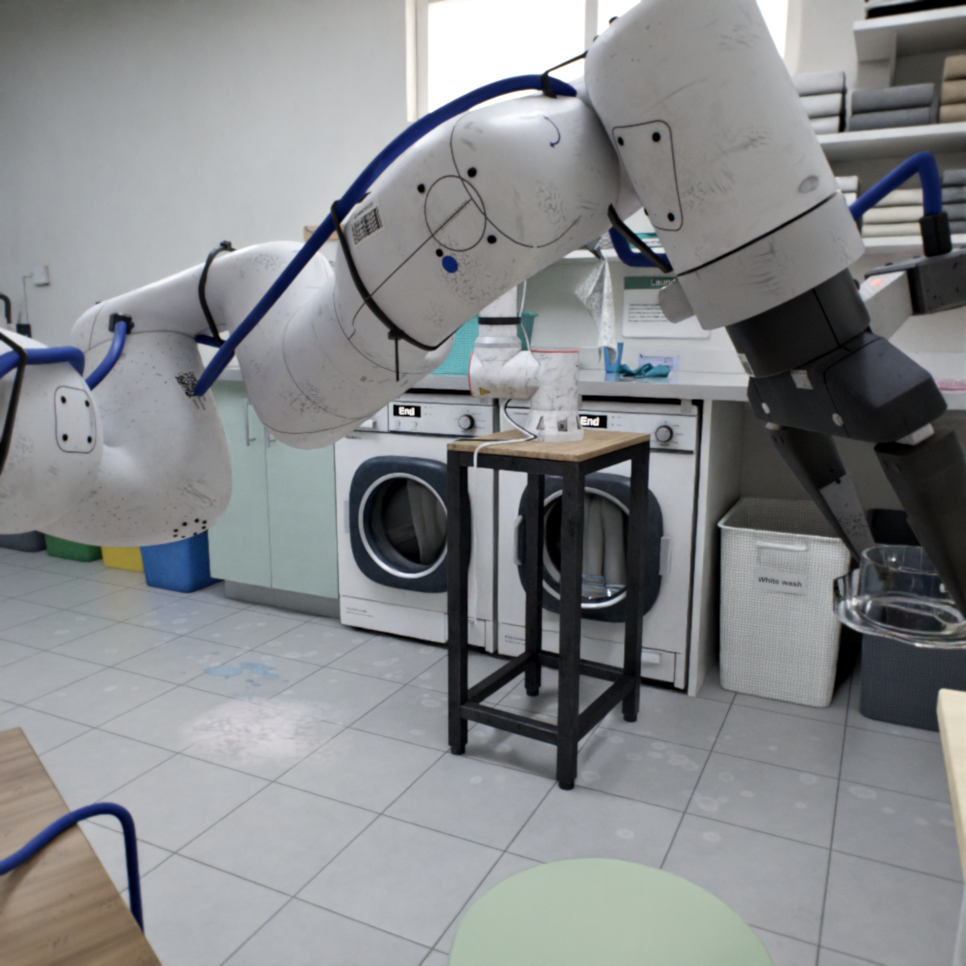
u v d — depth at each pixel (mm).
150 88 3665
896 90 2223
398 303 390
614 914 865
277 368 539
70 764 2018
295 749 2094
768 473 2790
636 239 392
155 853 1679
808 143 333
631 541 2156
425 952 1417
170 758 2048
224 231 3619
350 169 3294
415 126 375
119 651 2719
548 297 3024
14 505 375
